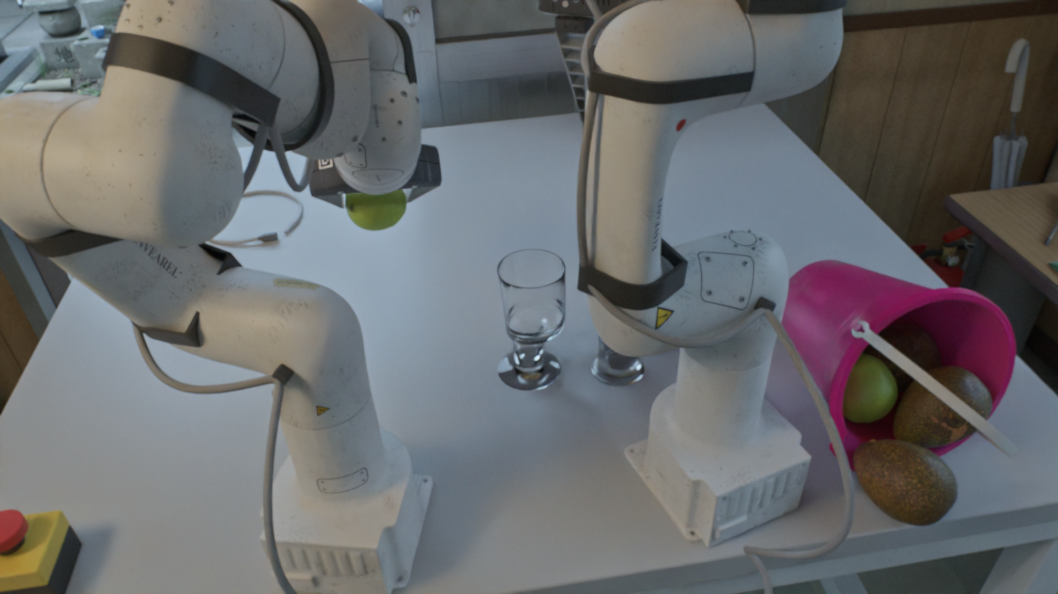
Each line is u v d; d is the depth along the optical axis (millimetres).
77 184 419
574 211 1225
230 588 713
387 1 1456
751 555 704
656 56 468
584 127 504
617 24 484
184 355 981
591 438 843
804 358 840
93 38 3684
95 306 1073
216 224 446
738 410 693
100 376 955
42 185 429
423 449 840
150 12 414
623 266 550
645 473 795
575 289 1060
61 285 1806
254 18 443
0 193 446
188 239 435
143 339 612
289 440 652
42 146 424
